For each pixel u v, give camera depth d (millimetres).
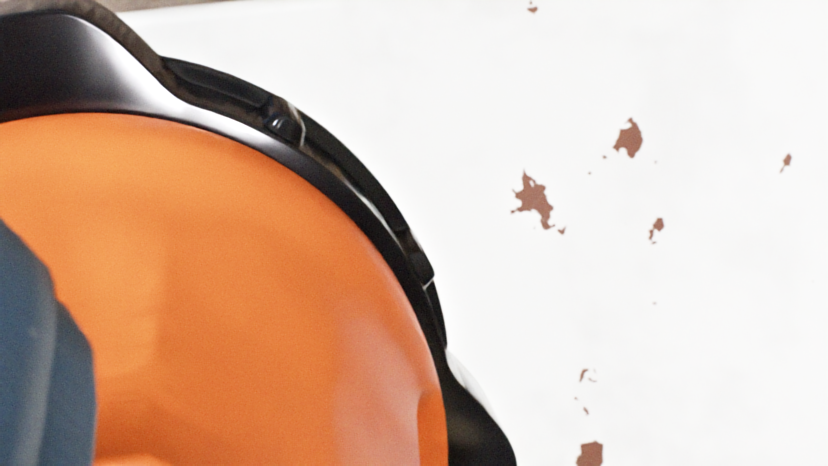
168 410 81
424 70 403
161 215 107
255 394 90
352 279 117
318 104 408
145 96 124
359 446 95
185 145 117
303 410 92
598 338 403
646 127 395
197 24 411
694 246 397
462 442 138
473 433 138
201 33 411
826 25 385
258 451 83
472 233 405
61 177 110
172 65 134
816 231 391
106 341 88
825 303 393
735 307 397
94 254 99
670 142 395
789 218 392
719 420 401
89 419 54
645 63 393
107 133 116
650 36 393
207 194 112
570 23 395
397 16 402
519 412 409
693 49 391
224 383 89
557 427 408
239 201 114
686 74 392
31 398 50
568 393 406
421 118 404
